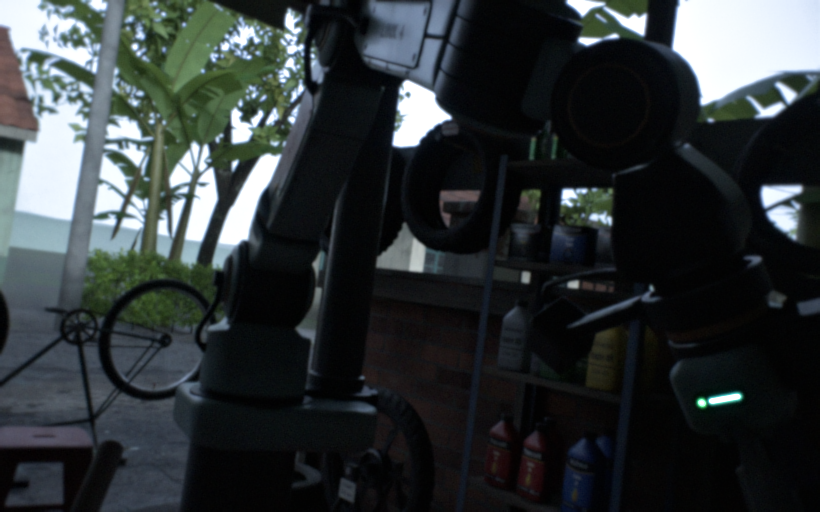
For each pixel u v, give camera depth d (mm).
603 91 262
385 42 403
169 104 11199
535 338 347
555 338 336
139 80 10811
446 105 303
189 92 10984
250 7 3221
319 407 677
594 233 2150
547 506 2138
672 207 266
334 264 766
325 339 761
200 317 10804
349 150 554
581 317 343
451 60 298
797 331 258
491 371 2298
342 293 758
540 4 278
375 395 760
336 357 755
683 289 272
